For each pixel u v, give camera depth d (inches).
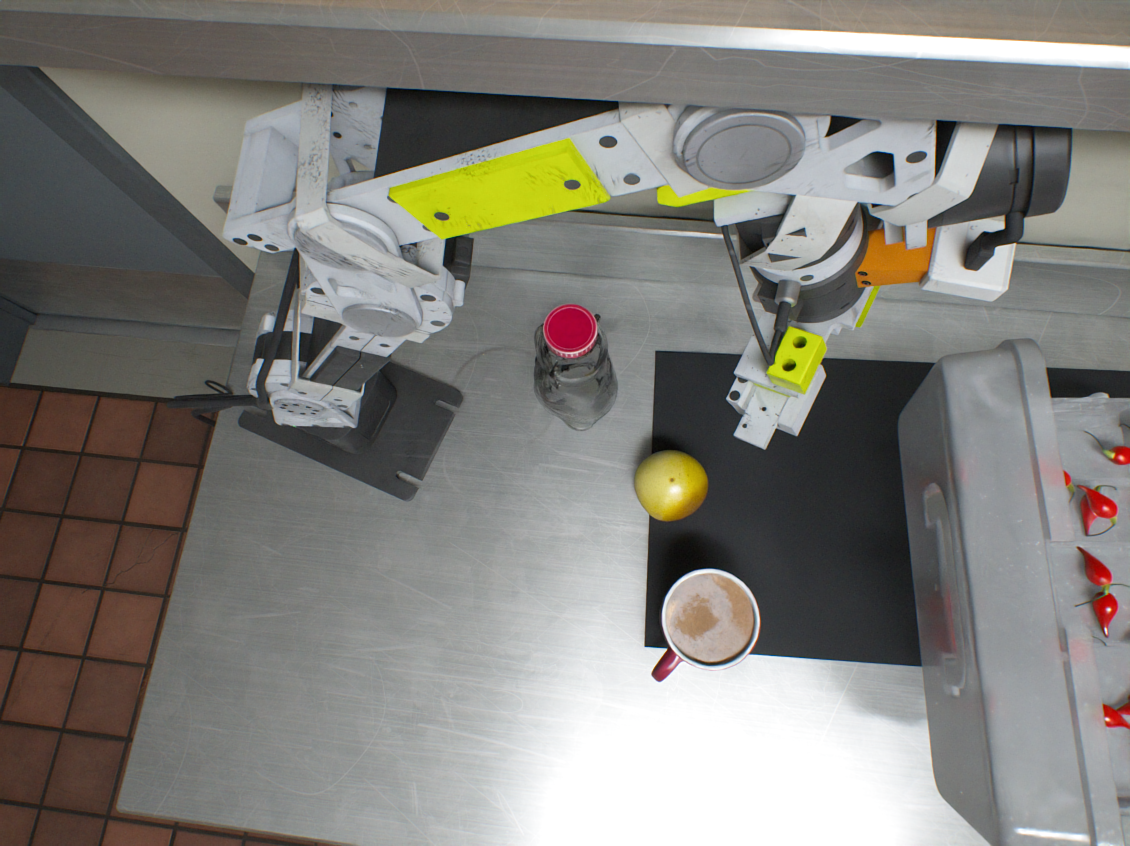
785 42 6.13
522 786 24.80
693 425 27.89
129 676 61.02
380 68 6.94
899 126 8.80
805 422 27.69
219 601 27.12
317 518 27.81
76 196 46.53
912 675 25.13
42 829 58.01
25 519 65.39
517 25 6.31
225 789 25.27
